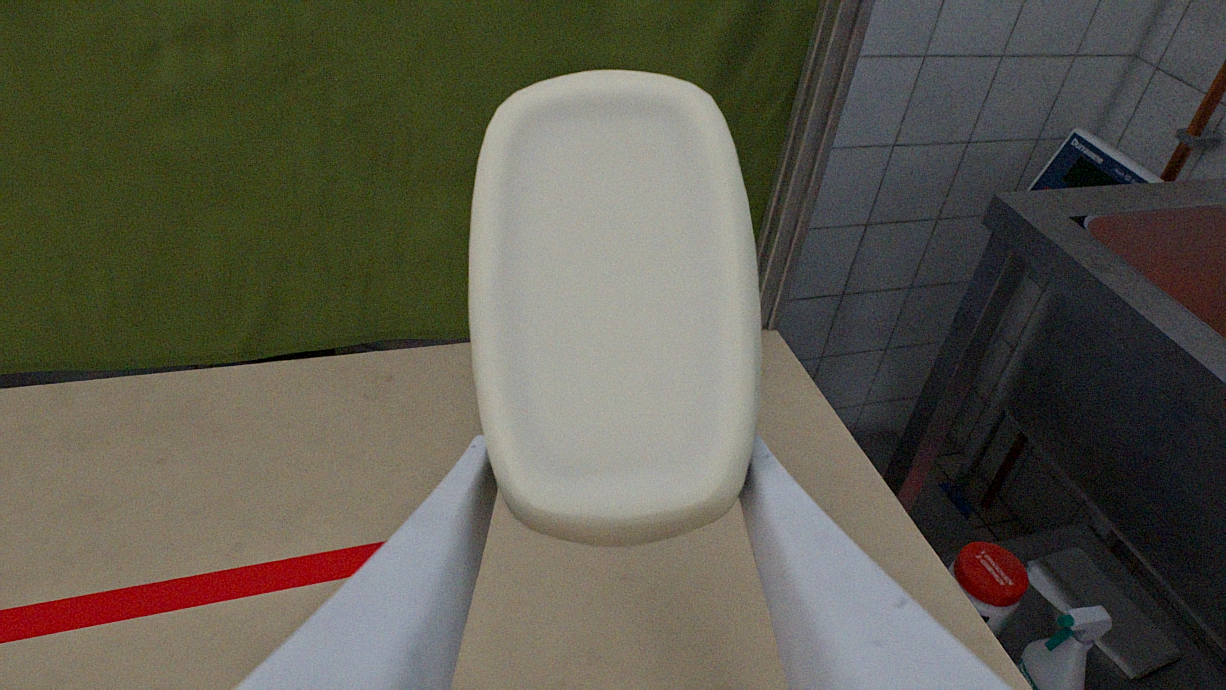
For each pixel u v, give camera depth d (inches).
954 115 59.45
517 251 5.14
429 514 4.77
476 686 21.81
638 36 27.01
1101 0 57.45
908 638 3.54
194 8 22.56
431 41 25.20
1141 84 61.12
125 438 26.33
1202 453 36.33
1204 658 58.86
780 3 27.89
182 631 21.92
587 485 5.00
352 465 26.66
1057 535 65.65
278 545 24.17
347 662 3.41
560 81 5.20
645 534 5.12
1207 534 36.52
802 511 4.78
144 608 22.25
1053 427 43.39
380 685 3.35
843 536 4.49
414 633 3.76
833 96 28.76
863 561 4.20
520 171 5.17
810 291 65.42
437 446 27.68
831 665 3.57
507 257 5.12
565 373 5.07
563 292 5.11
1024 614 59.73
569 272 5.12
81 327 27.20
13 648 21.05
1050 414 43.48
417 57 25.37
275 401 28.26
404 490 26.18
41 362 27.75
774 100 30.07
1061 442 43.04
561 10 25.79
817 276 64.69
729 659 23.28
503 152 5.14
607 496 4.97
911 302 69.83
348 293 29.43
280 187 26.28
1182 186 45.69
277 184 26.19
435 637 4.02
